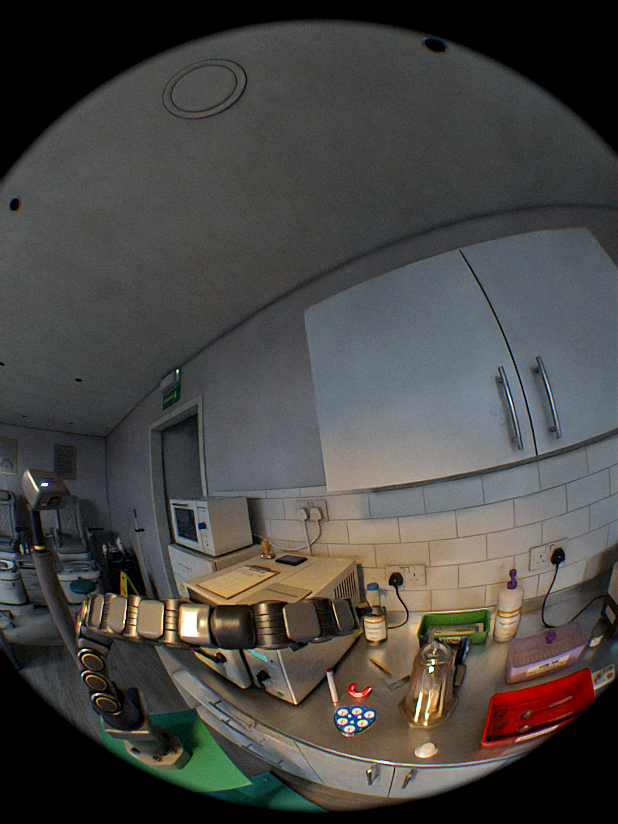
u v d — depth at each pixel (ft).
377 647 1.824
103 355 4.198
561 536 1.467
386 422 1.819
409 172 1.745
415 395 1.723
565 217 1.397
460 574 2.017
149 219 1.818
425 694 0.728
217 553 2.648
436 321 1.683
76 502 7.898
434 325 1.689
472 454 1.452
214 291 3.497
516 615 1.234
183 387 5.503
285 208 2.257
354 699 1.068
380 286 1.972
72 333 3.064
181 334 4.425
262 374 3.963
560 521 1.516
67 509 7.227
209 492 4.418
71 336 3.124
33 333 2.370
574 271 0.988
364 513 2.738
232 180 1.710
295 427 3.461
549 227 1.621
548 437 1.158
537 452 1.195
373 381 1.916
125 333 3.794
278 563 2.532
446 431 1.572
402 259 2.868
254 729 0.889
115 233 1.751
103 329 3.408
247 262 3.056
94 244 1.710
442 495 2.304
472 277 1.530
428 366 1.691
